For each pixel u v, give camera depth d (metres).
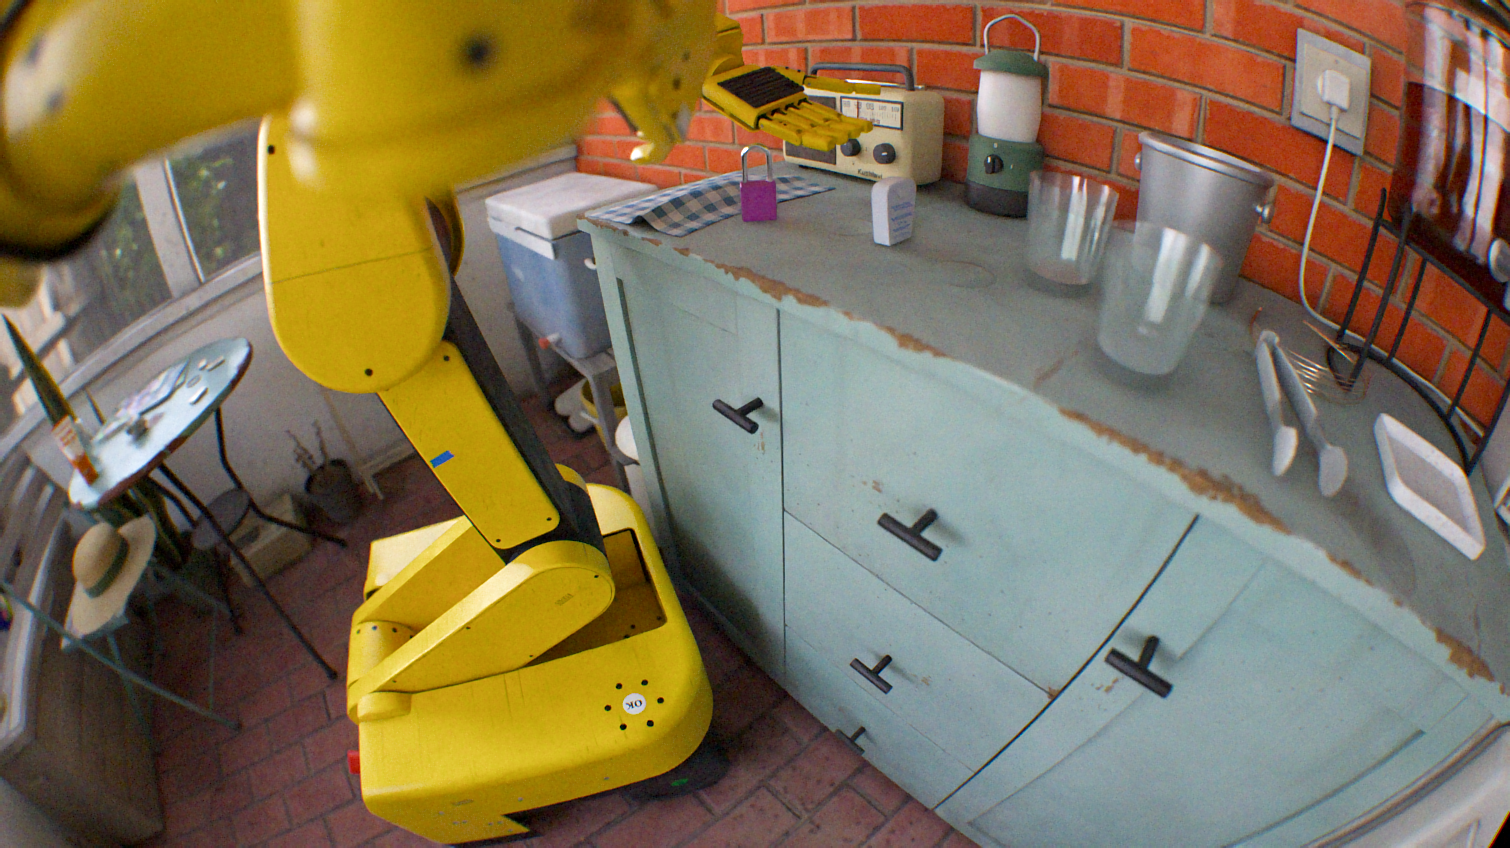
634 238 0.565
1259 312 0.370
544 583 0.577
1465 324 0.179
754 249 0.494
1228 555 0.219
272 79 0.064
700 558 0.921
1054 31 0.492
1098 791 0.374
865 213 0.579
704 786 0.787
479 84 0.082
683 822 0.747
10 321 0.366
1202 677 0.256
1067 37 0.484
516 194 1.297
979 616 0.417
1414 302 0.247
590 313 1.212
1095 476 0.283
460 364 0.448
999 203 0.561
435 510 1.407
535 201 1.190
